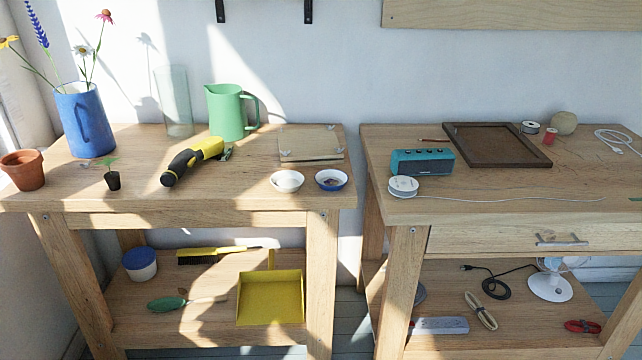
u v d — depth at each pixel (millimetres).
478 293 1548
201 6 1185
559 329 1417
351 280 1820
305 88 1332
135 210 1017
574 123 1326
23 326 1215
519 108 1403
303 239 1679
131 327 1341
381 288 1560
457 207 996
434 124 1411
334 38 1250
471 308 1487
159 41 1233
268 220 1102
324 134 1256
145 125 1357
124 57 1254
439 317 1414
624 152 1261
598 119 1439
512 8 1210
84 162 1144
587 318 1459
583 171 1157
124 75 1283
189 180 1075
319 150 1167
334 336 1606
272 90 1331
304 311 1411
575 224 1064
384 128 1375
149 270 1501
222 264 1596
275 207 1030
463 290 1560
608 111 1424
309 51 1268
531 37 1274
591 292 1828
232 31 1226
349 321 1668
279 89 1330
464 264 1680
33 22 1189
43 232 1091
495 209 993
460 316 1419
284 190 1021
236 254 1646
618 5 1218
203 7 1187
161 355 1521
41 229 1086
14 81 1183
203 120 1377
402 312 1223
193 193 1025
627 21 1245
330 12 1209
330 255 1181
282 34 1237
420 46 1274
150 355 1520
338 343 1580
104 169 1114
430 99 1371
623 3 1216
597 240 1099
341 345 1573
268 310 1406
